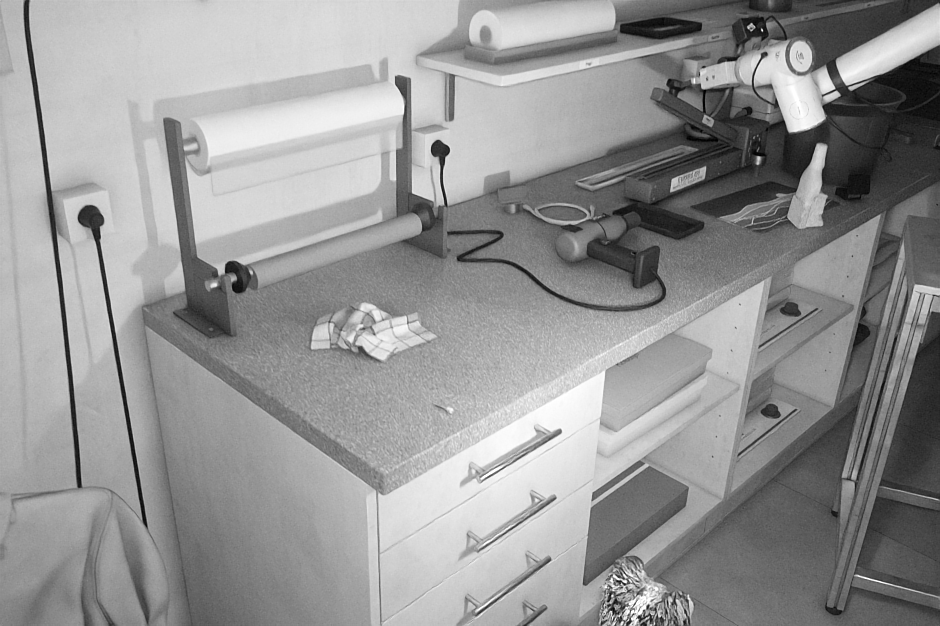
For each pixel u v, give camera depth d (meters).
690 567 2.411
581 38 2.087
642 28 2.248
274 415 1.442
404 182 1.935
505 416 1.428
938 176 2.588
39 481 1.680
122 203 1.611
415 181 2.109
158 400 1.779
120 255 1.642
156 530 1.915
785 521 2.588
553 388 1.501
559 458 1.674
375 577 1.395
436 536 1.475
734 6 2.749
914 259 1.978
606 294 1.789
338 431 1.349
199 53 1.618
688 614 1.414
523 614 1.781
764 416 2.757
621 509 2.257
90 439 1.727
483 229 2.077
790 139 2.457
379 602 1.426
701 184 2.400
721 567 2.414
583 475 1.762
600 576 2.137
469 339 1.611
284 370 1.500
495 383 1.481
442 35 2.015
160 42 1.560
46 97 1.456
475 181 2.257
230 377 1.514
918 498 2.492
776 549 2.482
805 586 2.359
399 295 1.761
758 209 2.233
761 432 2.680
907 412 3.115
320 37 1.788
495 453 1.516
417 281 1.820
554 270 1.885
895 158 2.656
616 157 2.593
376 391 1.450
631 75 2.575
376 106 1.765
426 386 1.467
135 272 1.675
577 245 1.876
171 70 1.591
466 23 2.054
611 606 1.476
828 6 2.802
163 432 1.814
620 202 2.261
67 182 1.527
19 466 1.641
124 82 1.539
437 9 1.979
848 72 1.914
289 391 1.443
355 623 1.467
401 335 1.615
